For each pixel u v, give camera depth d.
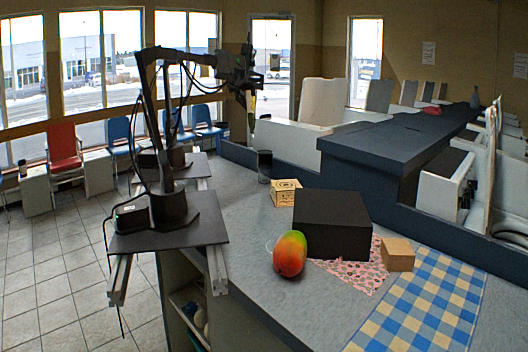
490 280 0.735
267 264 0.870
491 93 3.455
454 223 0.865
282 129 1.468
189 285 1.533
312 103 1.563
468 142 1.263
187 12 4.953
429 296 0.712
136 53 0.816
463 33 3.618
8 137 3.187
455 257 0.856
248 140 5.992
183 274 1.503
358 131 1.375
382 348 0.582
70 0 3.489
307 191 1.074
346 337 0.620
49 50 3.433
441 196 0.907
